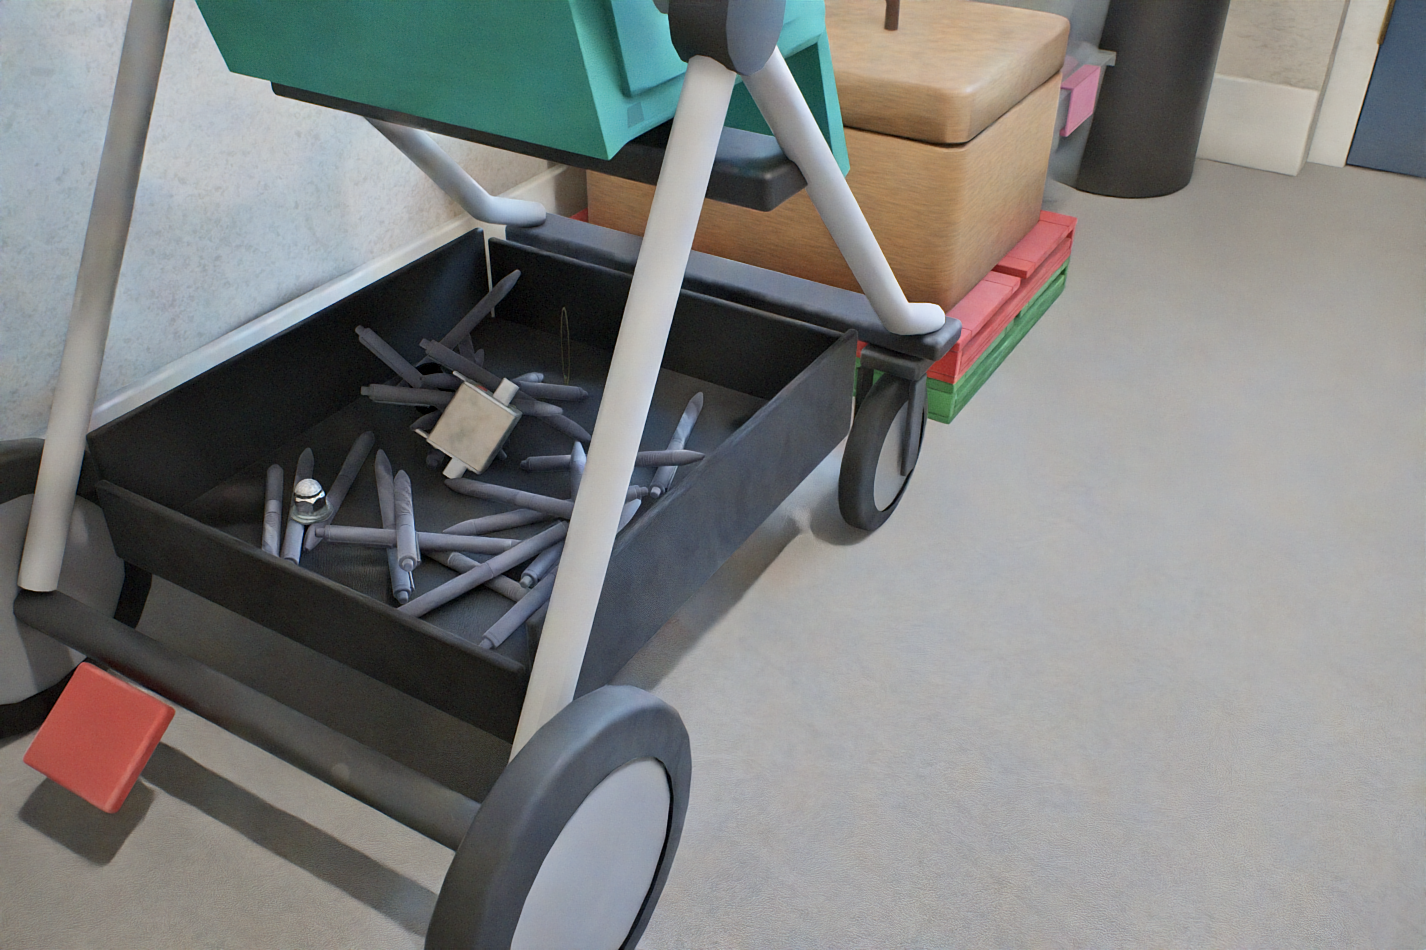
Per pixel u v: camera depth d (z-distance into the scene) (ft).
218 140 3.566
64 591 2.929
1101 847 2.764
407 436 3.228
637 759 2.237
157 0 2.597
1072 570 3.550
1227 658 3.263
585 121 2.191
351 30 2.326
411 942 2.550
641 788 2.279
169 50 3.352
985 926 2.597
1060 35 4.292
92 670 2.667
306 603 2.532
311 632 2.575
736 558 3.576
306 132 3.828
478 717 2.412
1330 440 4.116
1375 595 3.477
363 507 2.976
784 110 2.283
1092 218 5.566
